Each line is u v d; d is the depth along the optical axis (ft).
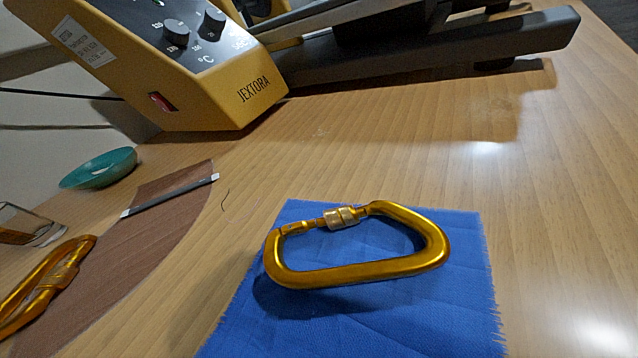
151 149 1.251
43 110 1.083
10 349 0.467
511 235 0.353
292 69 1.091
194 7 0.807
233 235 0.537
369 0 0.704
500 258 0.333
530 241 0.339
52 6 0.667
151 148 1.265
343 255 0.408
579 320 0.261
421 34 0.928
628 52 0.632
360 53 0.939
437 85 0.823
